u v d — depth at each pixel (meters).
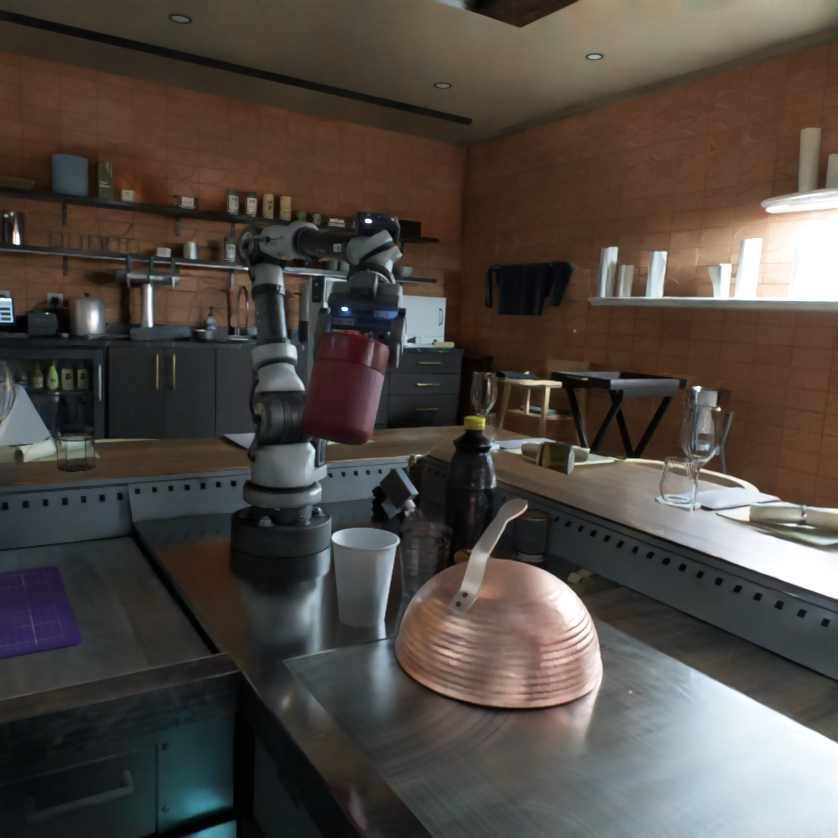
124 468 1.408
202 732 0.811
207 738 0.815
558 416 4.406
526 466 1.627
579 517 1.270
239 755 0.858
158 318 4.679
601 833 0.577
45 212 4.254
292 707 0.732
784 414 3.571
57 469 1.371
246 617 0.940
